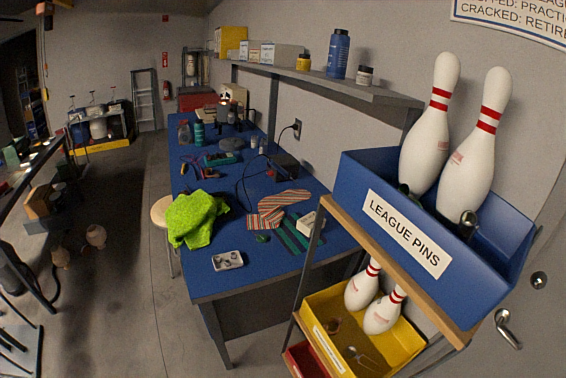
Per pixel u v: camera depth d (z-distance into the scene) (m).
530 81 0.277
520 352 0.342
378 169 0.567
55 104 2.915
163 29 3.293
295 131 1.292
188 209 0.792
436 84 0.406
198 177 1.110
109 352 0.971
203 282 0.625
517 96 0.320
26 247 1.398
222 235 0.798
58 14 2.070
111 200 2.253
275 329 1.338
